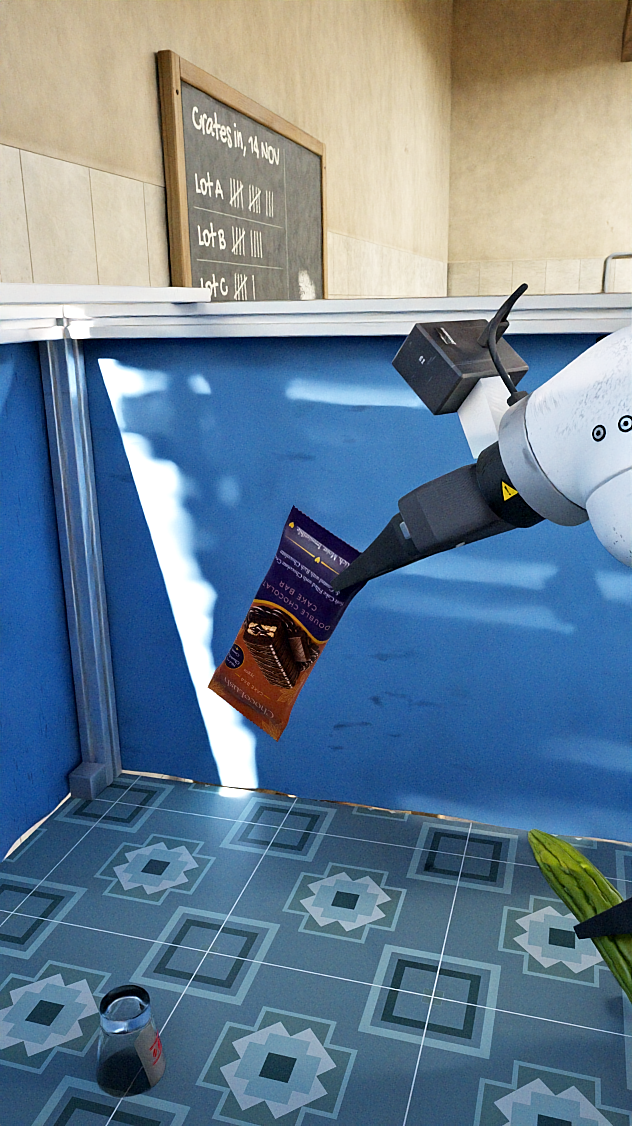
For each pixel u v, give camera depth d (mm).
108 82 1529
